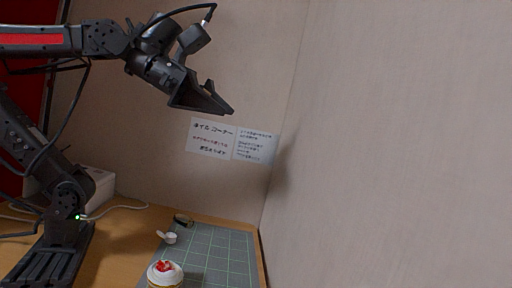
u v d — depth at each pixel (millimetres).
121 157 772
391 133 229
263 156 799
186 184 795
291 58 775
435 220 153
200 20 745
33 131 372
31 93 650
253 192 812
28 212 510
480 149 131
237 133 786
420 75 199
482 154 129
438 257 143
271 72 776
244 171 803
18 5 630
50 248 382
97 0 713
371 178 247
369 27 313
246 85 775
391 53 251
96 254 453
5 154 670
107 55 383
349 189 289
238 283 481
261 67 773
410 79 212
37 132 381
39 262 352
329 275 281
